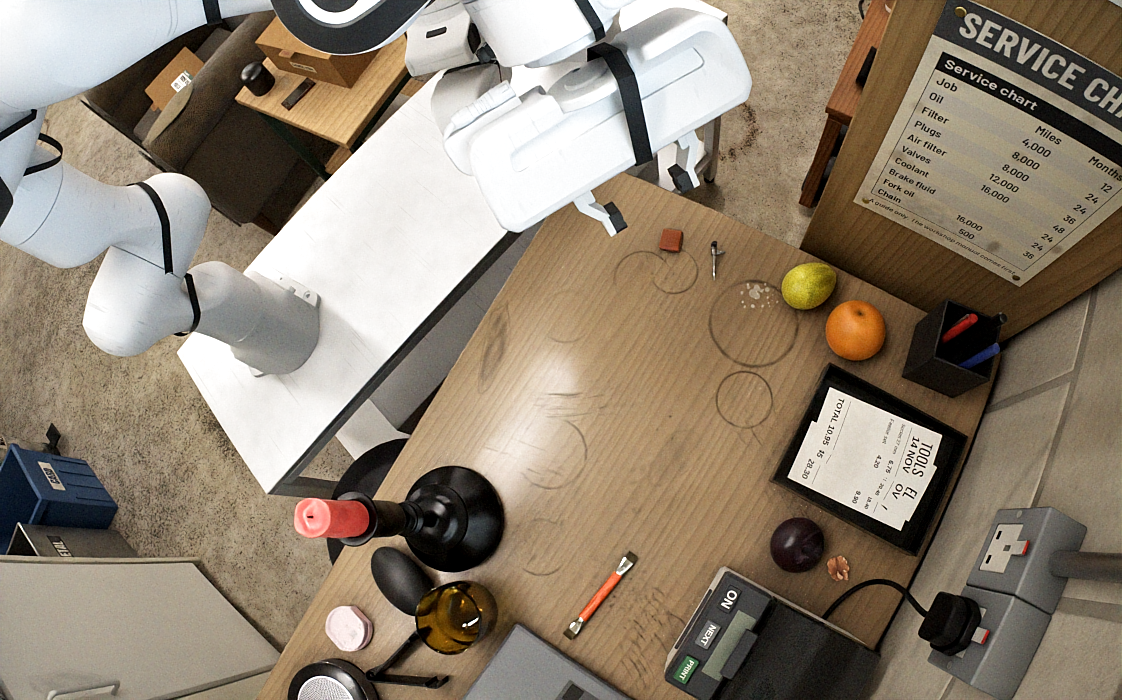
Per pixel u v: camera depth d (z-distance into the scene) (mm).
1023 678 300
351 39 293
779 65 1621
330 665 640
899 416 612
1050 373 486
